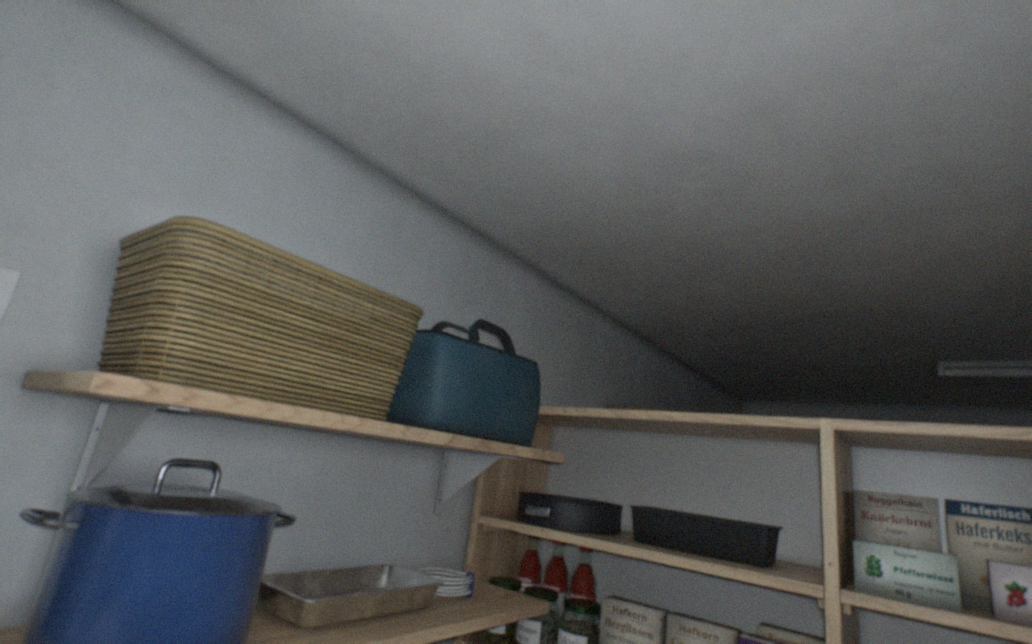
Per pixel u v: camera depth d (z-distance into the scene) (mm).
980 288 1382
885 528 947
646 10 692
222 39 841
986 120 805
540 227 1353
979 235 1128
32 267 700
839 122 849
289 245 994
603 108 886
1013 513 857
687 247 1360
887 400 2912
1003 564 786
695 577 1268
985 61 703
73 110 746
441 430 957
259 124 963
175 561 600
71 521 588
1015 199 989
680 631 1017
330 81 906
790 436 1122
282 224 986
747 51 735
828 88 782
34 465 689
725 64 763
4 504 664
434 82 876
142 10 802
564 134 968
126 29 805
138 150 807
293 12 769
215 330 654
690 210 1176
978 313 1547
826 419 953
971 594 858
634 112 886
